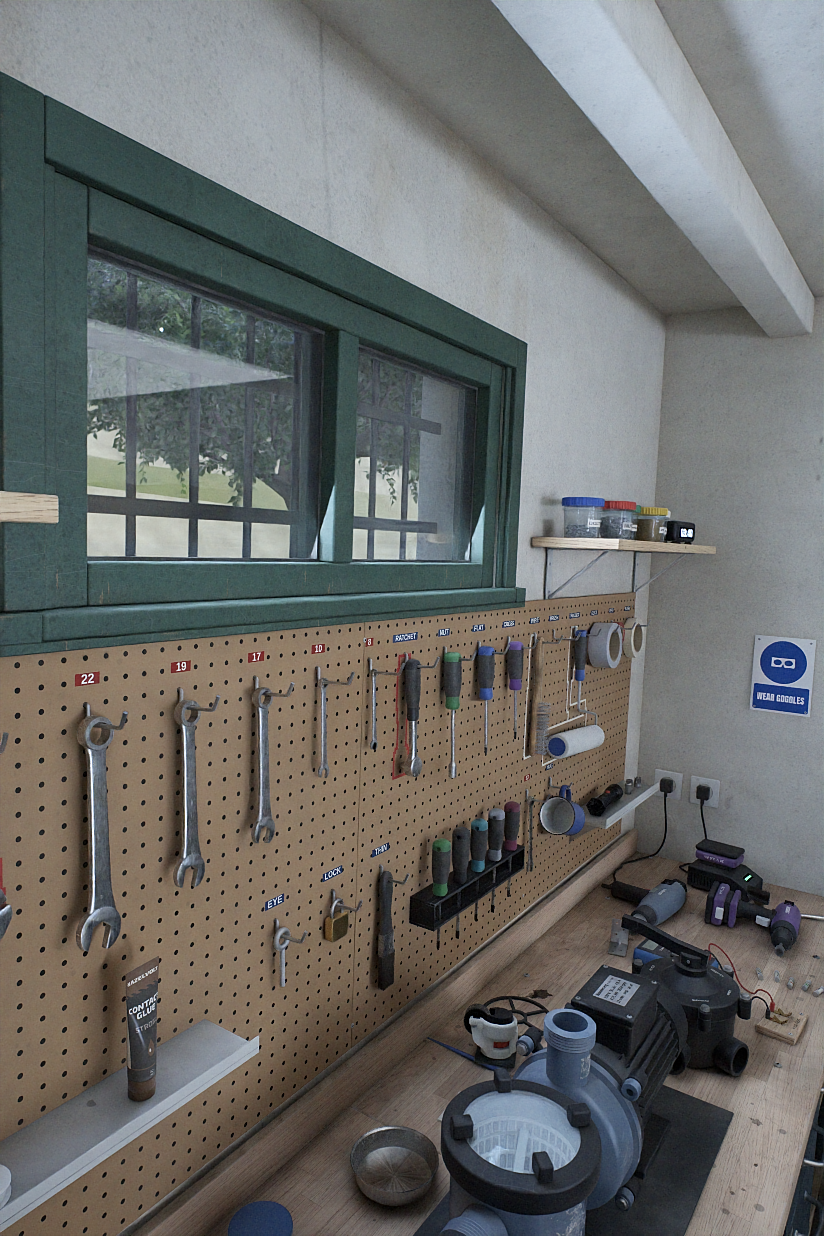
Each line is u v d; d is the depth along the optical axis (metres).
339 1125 1.303
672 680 2.504
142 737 0.939
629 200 1.662
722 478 2.389
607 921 2.059
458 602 1.494
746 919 2.100
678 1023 1.338
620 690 2.306
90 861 0.864
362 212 1.230
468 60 1.204
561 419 1.887
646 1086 1.200
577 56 1.020
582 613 2.022
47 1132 0.847
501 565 1.683
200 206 0.955
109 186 0.857
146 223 0.923
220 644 1.027
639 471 2.366
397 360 1.392
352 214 1.211
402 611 1.349
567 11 0.935
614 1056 1.197
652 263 2.017
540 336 1.761
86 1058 0.911
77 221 0.853
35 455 0.811
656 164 1.295
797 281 2.004
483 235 1.529
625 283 2.151
